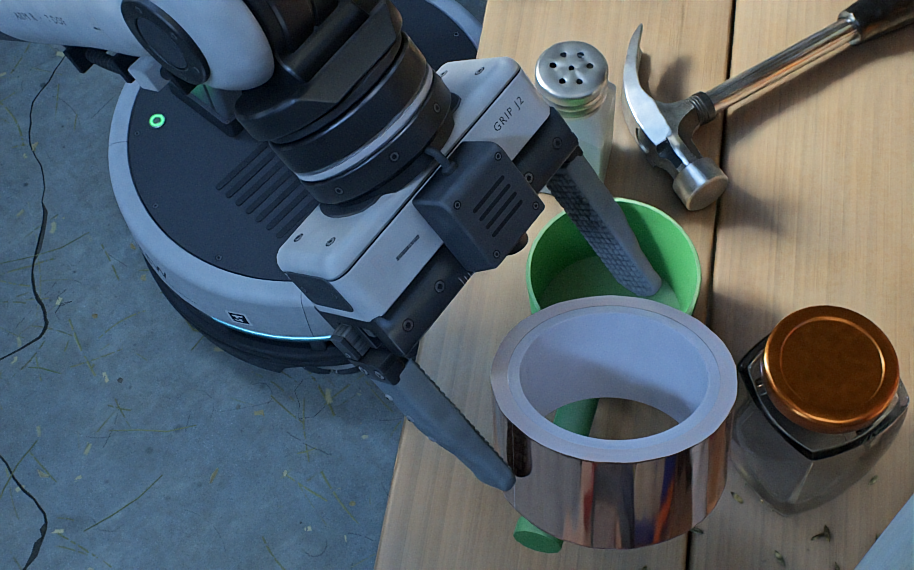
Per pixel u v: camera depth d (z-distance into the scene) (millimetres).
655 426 676
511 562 647
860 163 746
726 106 753
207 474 1644
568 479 486
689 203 722
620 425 678
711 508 516
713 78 782
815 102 769
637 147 762
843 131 757
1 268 1819
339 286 439
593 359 559
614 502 487
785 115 766
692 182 717
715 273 719
